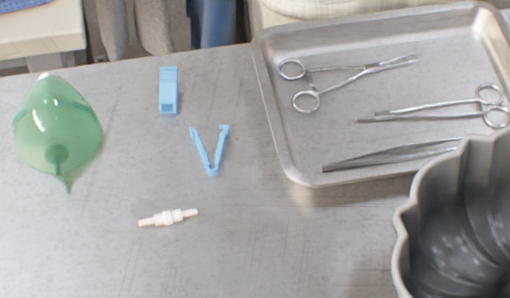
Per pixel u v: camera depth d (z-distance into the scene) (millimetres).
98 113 944
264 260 840
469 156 812
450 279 816
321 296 818
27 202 878
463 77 970
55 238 854
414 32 1002
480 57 987
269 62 977
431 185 797
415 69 976
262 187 889
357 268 835
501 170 833
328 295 819
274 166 904
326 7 1075
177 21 2243
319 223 864
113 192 885
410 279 785
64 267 835
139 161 907
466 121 934
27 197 881
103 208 874
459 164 795
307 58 985
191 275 831
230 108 948
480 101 950
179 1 2285
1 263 837
